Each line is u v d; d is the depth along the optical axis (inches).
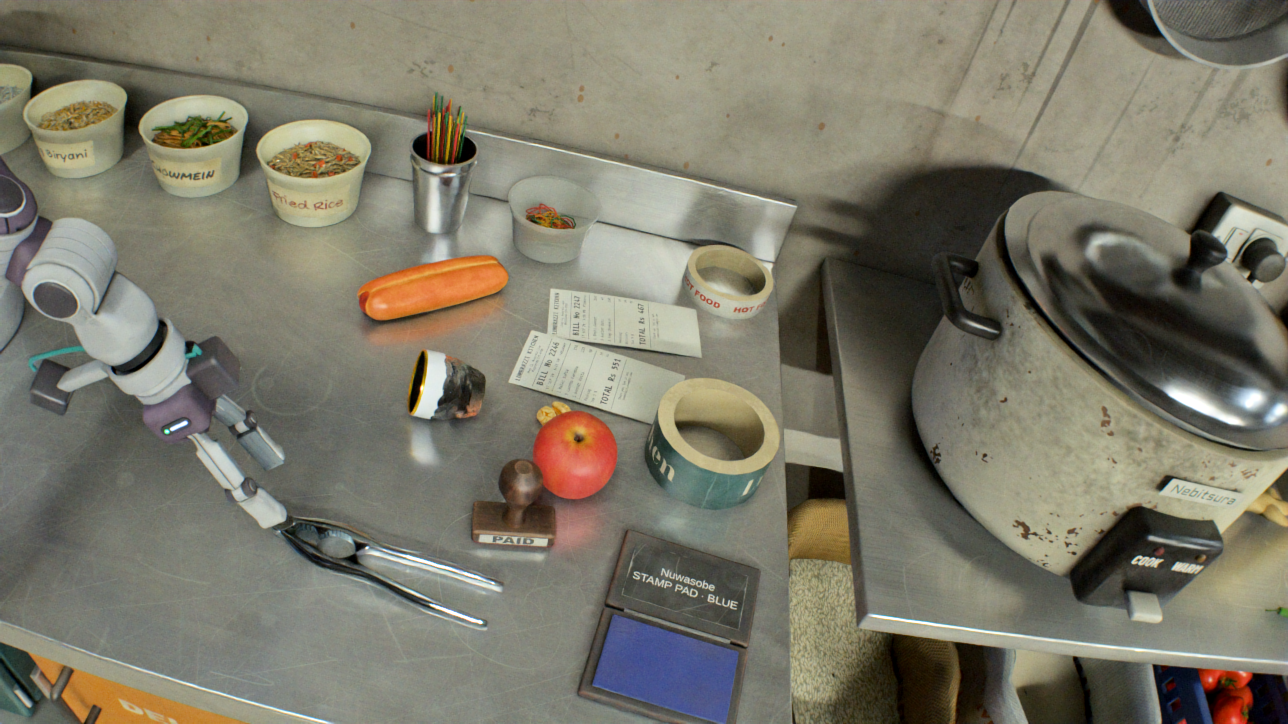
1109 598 23.99
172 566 21.17
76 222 14.48
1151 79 30.52
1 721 34.12
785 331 41.29
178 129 32.07
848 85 32.45
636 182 35.73
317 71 33.63
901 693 39.89
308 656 20.46
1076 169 33.75
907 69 31.70
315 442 25.41
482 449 26.78
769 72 32.41
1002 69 31.20
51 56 32.77
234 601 20.97
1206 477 21.38
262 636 20.50
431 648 21.52
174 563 21.25
